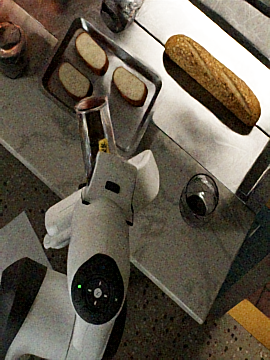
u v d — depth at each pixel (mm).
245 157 1435
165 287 1358
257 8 993
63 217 960
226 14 987
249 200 1383
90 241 781
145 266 1364
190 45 1425
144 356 2271
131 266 2339
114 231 810
